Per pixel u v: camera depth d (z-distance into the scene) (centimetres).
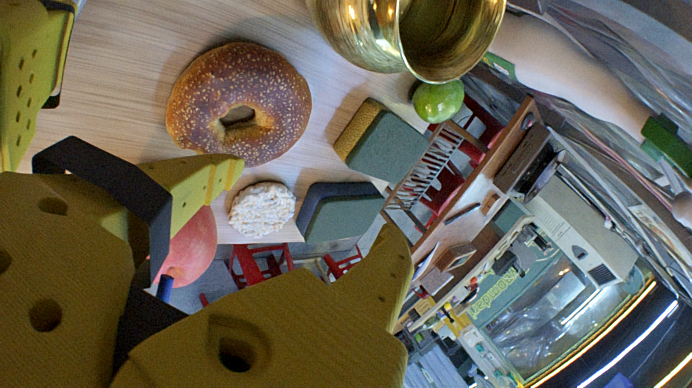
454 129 115.3
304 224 30.3
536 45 15.4
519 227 243.7
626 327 221.7
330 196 28.7
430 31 19.1
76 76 11.4
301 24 18.0
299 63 20.0
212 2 13.9
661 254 104.9
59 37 6.3
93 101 13.0
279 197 26.3
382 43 13.8
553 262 318.9
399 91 27.4
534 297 558.4
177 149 18.8
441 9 18.2
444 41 15.7
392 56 14.9
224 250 156.4
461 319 407.2
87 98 12.6
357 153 25.3
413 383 456.7
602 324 249.7
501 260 268.4
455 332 408.8
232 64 15.1
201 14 14.0
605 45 68.1
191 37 14.6
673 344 103.3
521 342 492.7
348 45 14.2
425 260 112.9
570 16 71.6
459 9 14.9
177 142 16.7
